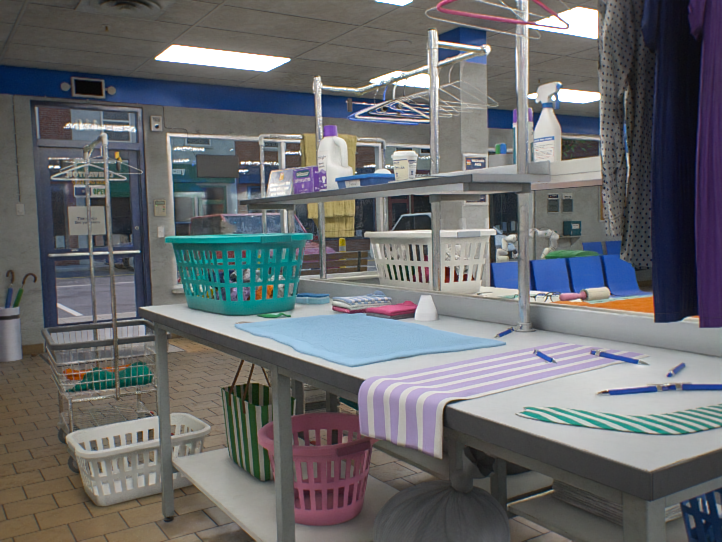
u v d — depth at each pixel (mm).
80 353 7025
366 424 1375
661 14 1087
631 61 1162
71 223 7352
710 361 1515
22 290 6844
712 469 938
